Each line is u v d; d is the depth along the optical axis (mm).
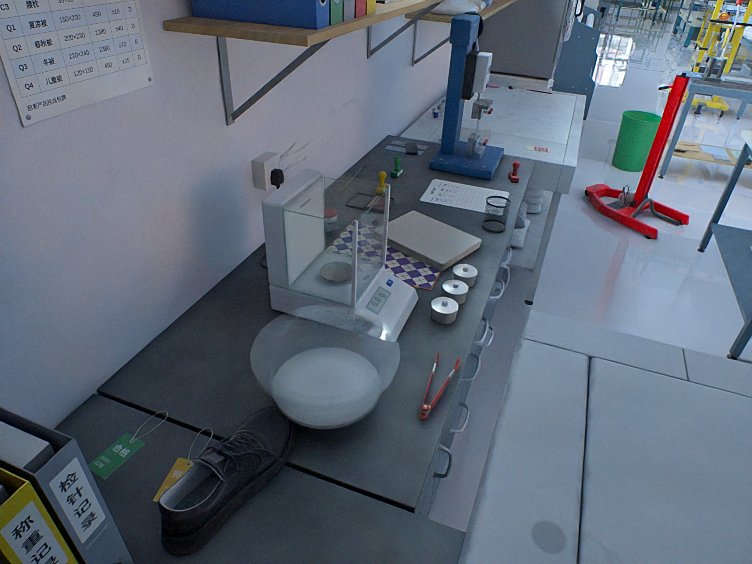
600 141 5181
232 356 1161
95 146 920
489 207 1662
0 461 560
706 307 2872
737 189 4326
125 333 1108
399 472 932
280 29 955
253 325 1253
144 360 1137
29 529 552
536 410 277
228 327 1243
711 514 230
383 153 2248
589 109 6156
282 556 797
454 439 2046
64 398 989
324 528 838
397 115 2531
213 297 1338
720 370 314
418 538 831
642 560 211
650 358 321
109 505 851
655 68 8499
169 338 1200
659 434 267
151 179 1073
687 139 5394
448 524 1748
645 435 266
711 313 2826
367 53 1981
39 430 607
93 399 1037
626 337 337
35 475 544
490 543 215
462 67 1958
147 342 1183
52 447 621
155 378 1094
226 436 980
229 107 1251
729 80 4065
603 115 5973
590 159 4736
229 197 1356
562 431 266
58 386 969
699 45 10056
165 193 1123
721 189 4307
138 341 1154
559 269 3131
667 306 2863
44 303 897
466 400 2220
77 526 622
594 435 265
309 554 802
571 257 3256
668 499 235
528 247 2933
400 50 2344
